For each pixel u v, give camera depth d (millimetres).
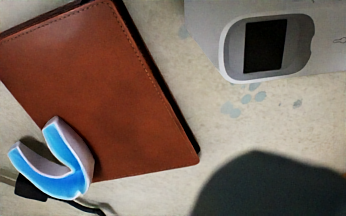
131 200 338
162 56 229
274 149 276
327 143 268
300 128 260
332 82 230
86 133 264
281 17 157
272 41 165
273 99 244
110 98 239
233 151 281
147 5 206
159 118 247
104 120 253
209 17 166
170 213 348
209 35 168
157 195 329
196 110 256
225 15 158
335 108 244
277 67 175
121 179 318
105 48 213
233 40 162
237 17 153
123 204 344
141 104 240
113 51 214
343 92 234
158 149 268
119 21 201
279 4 157
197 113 258
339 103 241
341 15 159
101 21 201
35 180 283
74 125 259
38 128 283
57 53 218
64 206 358
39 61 223
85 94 239
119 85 231
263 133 266
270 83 235
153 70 232
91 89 235
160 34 218
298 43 168
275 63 174
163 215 351
